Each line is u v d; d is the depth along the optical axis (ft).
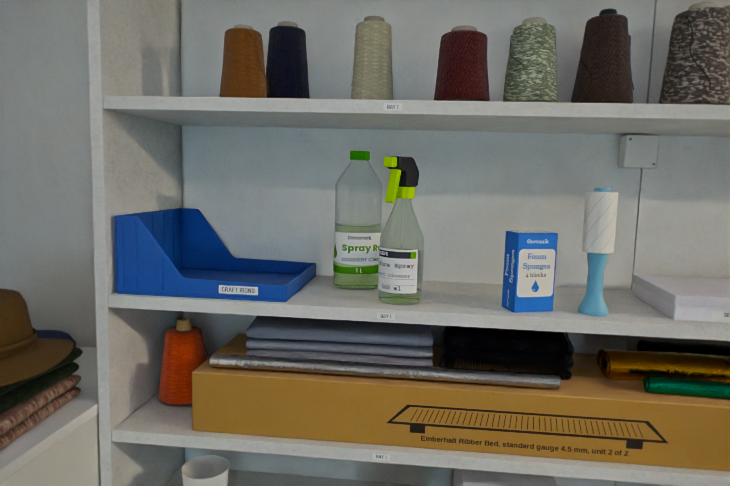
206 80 3.950
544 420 3.077
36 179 4.233
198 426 3.291
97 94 3.060
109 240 3.191
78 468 3.130
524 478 3.330
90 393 3.423
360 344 3.437
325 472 4.191
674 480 2.982
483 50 2.984
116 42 3.181
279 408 3.227
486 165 3.819
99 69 3.043
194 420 3.290
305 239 4.006
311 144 3.925
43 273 4.313
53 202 4.239
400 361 3.397
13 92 4.174
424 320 3.022
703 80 2.845
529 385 3.117
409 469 4.121
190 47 3.935
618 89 2.885
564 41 3.679
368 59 3.394
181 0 3.970
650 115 2.789
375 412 3.171
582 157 3.749
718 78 2.841
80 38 4.075
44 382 3.020
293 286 3.298
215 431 3.284
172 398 3.606
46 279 4.316
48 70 4.127
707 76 2.825
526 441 3.101
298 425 3.227
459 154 3.829
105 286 3.181
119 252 3.192
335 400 3.187
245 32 3.192
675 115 2.777
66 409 3.184
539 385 3.110
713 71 2.839
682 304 2.963
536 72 2.932
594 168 3.750
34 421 2.928
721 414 2.976
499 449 3.121
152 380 3.775
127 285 3.220
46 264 4.302
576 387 3.187
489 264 3.893
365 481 4.150
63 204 4.233
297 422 3.226
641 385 3.249
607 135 3.718
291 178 3.966
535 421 3.083
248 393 3.236
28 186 4.245
